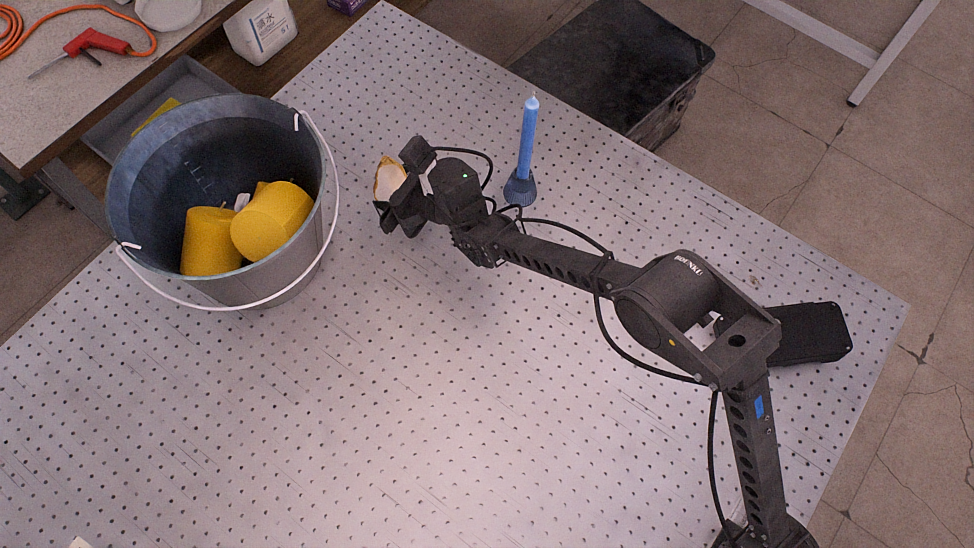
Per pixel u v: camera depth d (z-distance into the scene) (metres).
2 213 2.123
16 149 1.333
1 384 1.069
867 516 1.757
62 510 0.987
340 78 1.357
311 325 1.123
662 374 0.649
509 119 1.318
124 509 0.995
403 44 1.400
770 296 1.162
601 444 1.044
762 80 2.411
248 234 0.978
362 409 1.063
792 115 2.343
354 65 1.373
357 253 1.184
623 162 1.277
